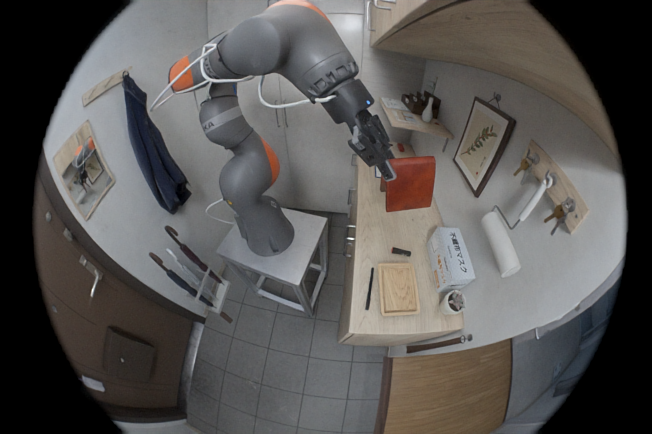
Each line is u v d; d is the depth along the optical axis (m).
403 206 0.351
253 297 1.341
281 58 0.169
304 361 1.038
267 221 0.692
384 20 0.259
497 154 0.342
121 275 0.468
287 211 0.983
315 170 1.506
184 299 0.958
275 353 1.063
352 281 0.567
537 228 0.220
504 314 0.271
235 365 0.960
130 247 0.552
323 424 0.704
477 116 0.403
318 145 1.324
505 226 0.333
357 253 0.605
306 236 0.879
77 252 0.221
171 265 0.866
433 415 0.653
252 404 0.766
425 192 0.326
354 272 0.561
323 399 0.847
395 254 0.601
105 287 0.384
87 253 0.292
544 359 0.532
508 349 0.851
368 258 0.593
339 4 0.519
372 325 0.452
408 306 0.474
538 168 0.201
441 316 0.450
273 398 0.826
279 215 0.745
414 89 0.892
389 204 0.349
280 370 0.980
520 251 0.268
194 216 1.086
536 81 0.098
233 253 0.806
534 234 0.228
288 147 1.361
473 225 0.483
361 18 0.586
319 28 0.152
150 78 0.416
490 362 0.834
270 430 0.629
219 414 0.637
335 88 0.220
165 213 0.811
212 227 1.309
